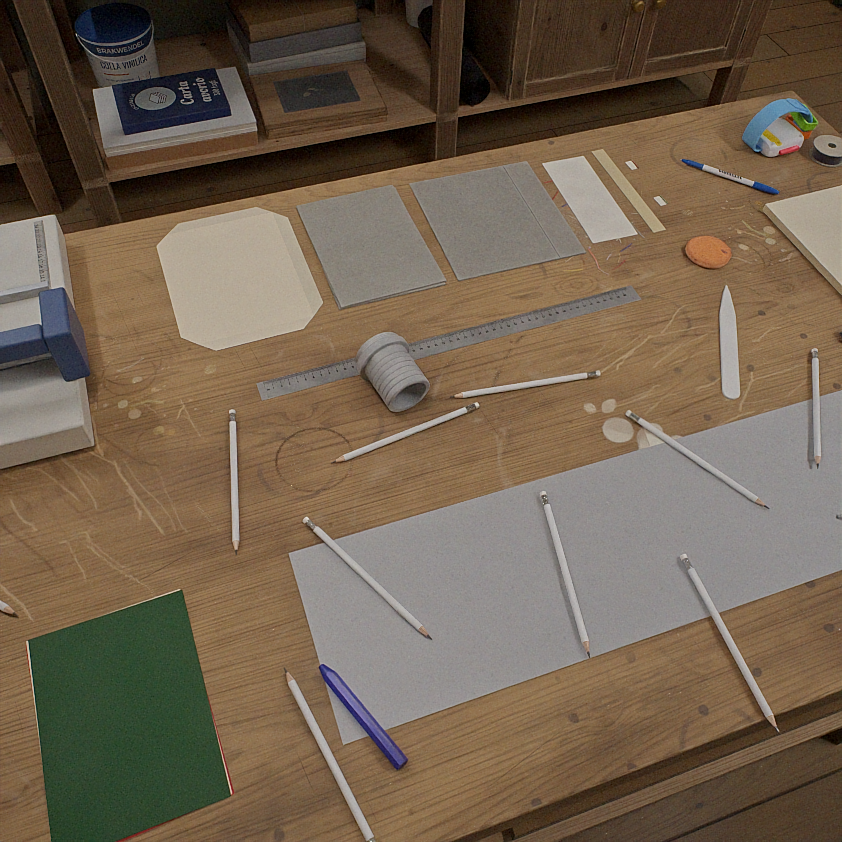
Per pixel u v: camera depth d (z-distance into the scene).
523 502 0.913
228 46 2.704
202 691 0.781
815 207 1.212
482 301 1.098
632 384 1.019
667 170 1.276
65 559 0.861
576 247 1.162
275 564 0.863
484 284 1.118
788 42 3.208
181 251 1.142
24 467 0.927
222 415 0.976
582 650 0.813
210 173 2.647
